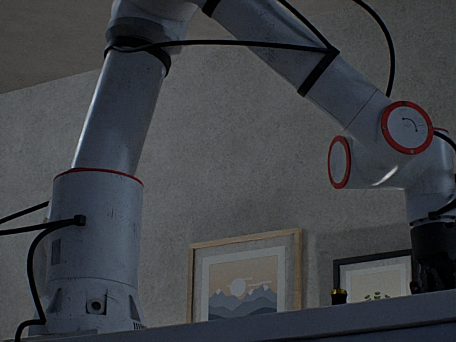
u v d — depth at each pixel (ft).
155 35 5.764
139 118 5.644
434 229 5.817
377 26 12.613
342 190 12.199
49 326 4.688
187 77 13.731
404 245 11.637
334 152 5.926
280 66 5.547
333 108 5.539
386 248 11.728
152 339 4.351
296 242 12.187
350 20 12.816
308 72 5.507
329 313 3.997
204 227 12.938
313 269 12.078
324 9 12.960
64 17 13.285
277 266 12.240
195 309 12.594
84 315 4.670
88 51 14.067
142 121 5.659
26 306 13.890
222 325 4.209
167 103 13.761
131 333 4.410
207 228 12.913
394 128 5.476
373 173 5.716
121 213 4.915
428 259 5.891
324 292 11.928
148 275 13.119
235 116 13.199
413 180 5.904
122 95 5.635
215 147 13.205
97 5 13.011
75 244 4.832
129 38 5.750
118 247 4.861
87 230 4.845
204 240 12.883
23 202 14.440
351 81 5.517
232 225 12.758
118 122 5.581
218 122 13.294
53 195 5.018
